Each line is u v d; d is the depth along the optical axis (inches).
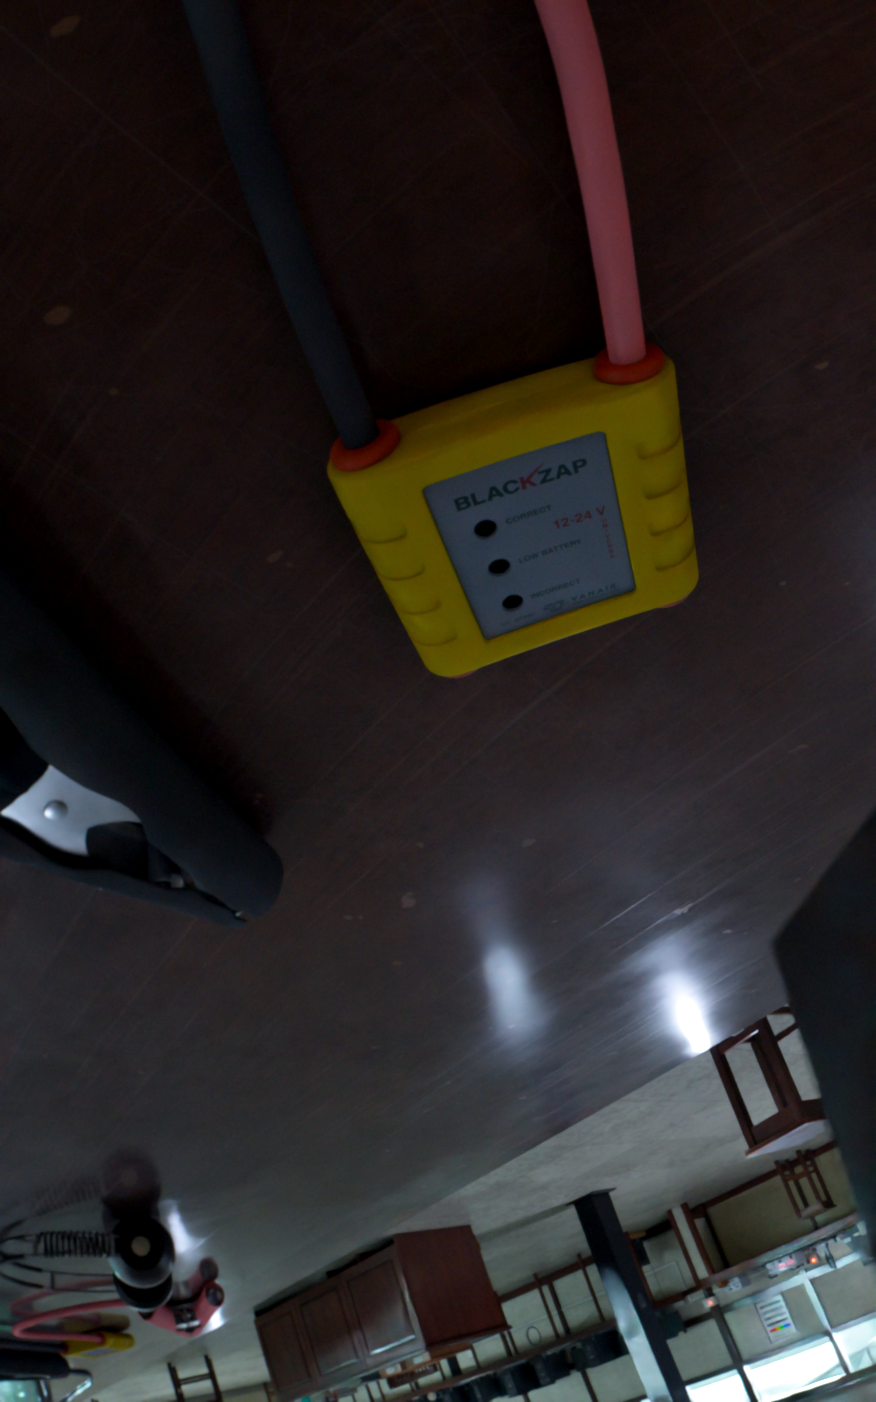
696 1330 339.91
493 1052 19.84
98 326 3.83
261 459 5.73
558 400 6.14
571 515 7.18
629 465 6.92
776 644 11.42
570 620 8.30
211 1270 26.37
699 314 6.56
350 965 13.60
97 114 2.47
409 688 9.07
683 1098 176.13
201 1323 29.04
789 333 7.12
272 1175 20.59
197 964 11.34
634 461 6.90
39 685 5.27
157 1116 14.70
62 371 3.91
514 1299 377.78
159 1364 225.63
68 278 3.34
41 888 8.18
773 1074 131.83
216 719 7.87
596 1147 183.87
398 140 3.97
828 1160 329.43
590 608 8.29
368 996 14.80
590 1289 336.15
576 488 6.93
